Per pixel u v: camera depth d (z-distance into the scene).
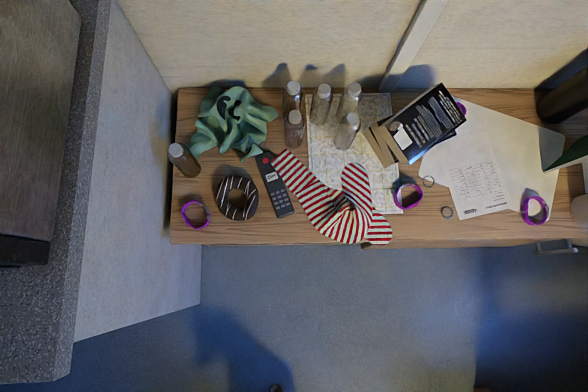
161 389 1.317
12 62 0.446
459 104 1.016
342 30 0.796
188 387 1.321
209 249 1.433
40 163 0.495
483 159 0.998
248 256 1.432
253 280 1.413
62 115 0.546
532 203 0.975
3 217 0.429
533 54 0.894
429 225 0.954
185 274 1.183
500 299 1.427
